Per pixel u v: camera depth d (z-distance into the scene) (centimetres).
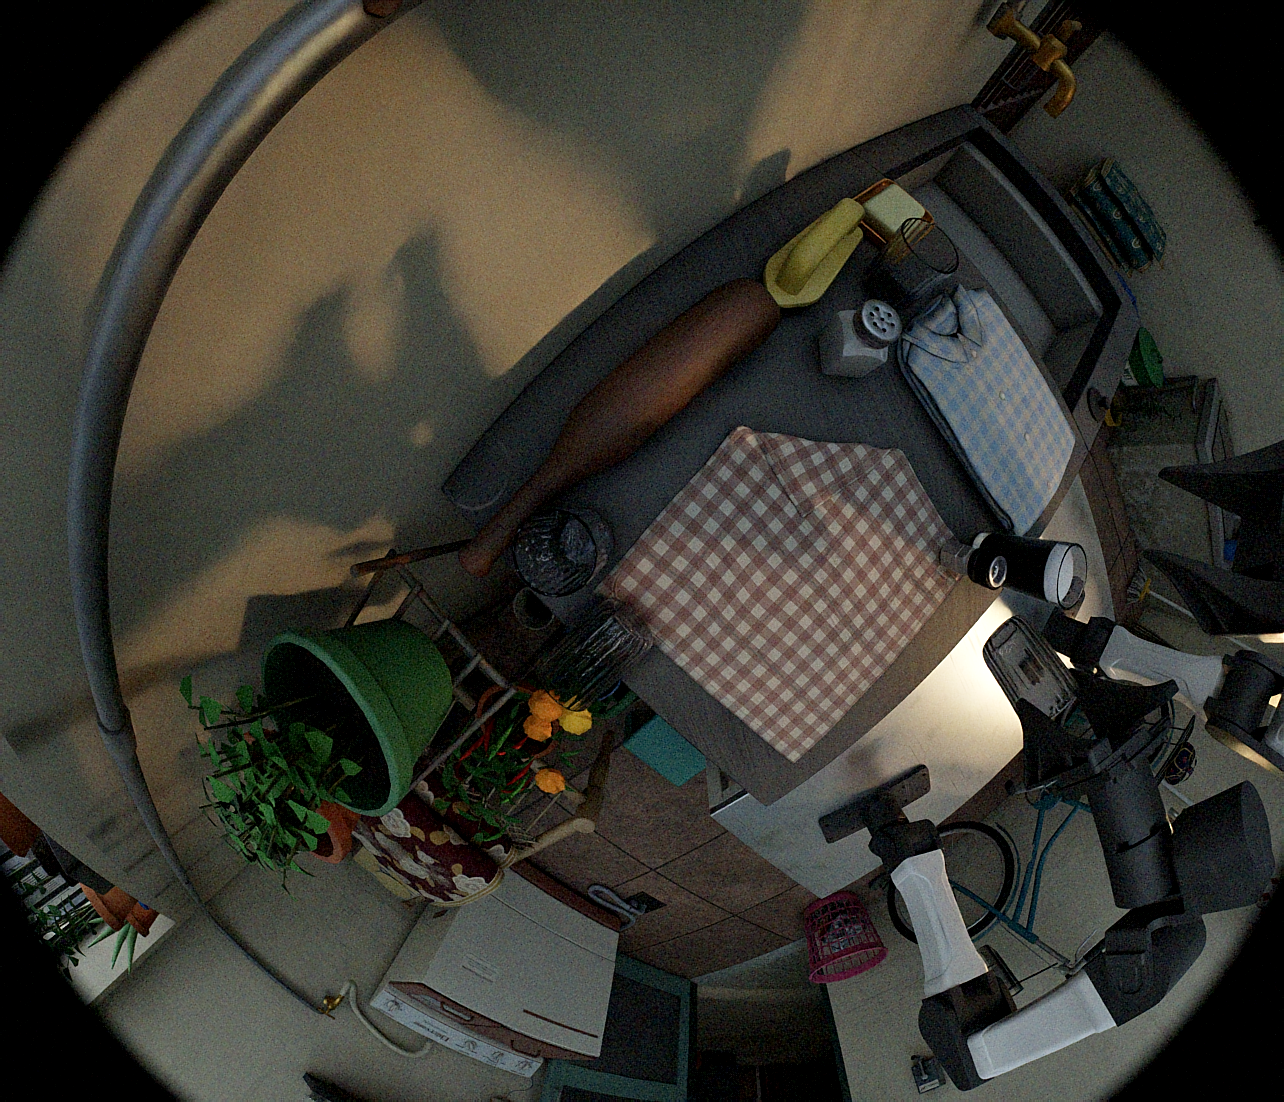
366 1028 44.8
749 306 26.7
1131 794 8.2
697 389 30.3
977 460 29.9
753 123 17.5
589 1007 84.5
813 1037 185.1
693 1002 138.9
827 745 39.3
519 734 65.7
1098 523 92.6
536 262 21.4
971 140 24.0
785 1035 181.5
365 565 28.7
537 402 35.9
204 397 9.0
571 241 21.7
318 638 20.8
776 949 142.8
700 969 150.6
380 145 6.9
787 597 36.9
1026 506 29.8
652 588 37.8
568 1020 74.6
